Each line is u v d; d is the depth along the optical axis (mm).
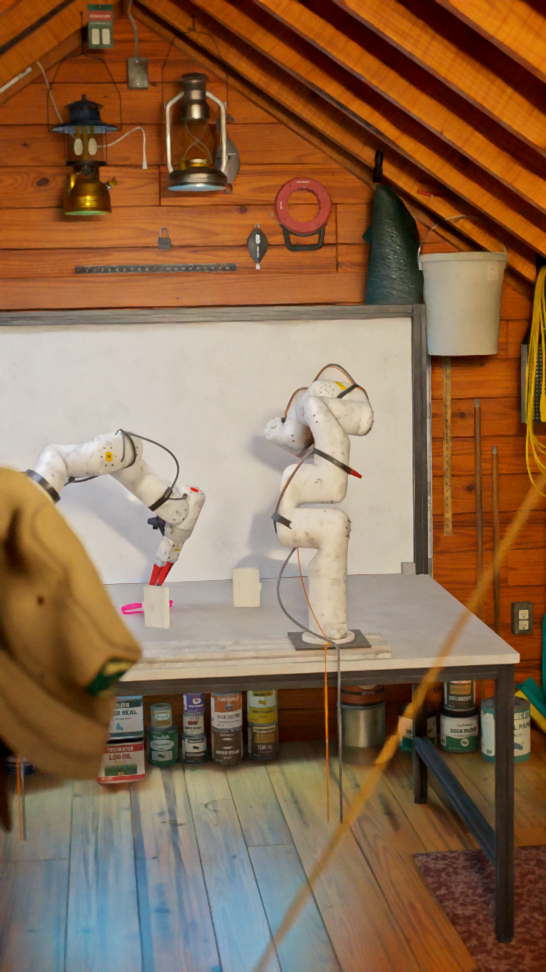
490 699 5105
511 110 3401
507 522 5320
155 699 5237
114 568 4491
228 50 4675
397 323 4483
